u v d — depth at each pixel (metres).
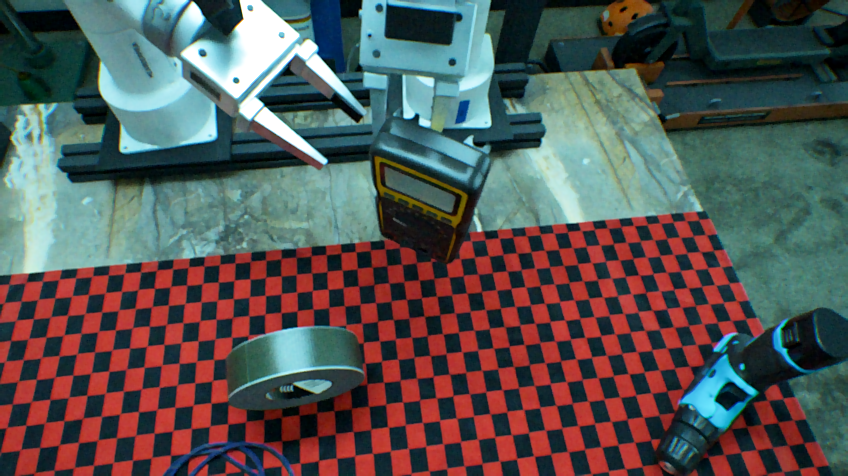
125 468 0.548
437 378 0.610
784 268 1.758
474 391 0.605
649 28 1.833
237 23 0.387
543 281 0.680
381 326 0.639
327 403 0.590
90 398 0.581
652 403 0.607
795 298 1.703
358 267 0.678
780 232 1.831
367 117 0.809
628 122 0.829
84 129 0.772
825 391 1.552
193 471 0.545
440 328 0.641
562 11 2.389
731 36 1.990
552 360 0.627
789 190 1.927
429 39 0.306
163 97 0.650
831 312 0.453
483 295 0.666
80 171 0.703
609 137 0.811
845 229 1.850
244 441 0.566
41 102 1.918
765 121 2.063
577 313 0.659
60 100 1.927
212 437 0.567
